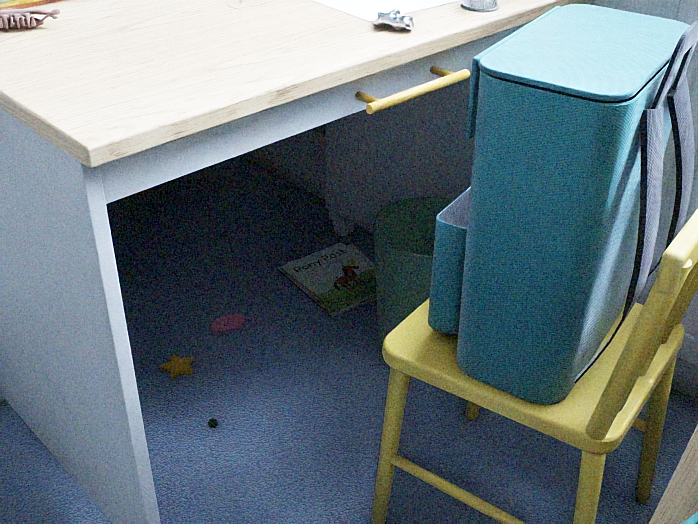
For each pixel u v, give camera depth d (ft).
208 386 4.639
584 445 2.883
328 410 4.495
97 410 3.134
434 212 4.879
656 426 3.696
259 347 4.937
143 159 2.511
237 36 3.065
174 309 5.240
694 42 2.569
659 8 3.962
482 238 2.761
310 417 4.447
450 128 4.821
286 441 4.295
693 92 3.665
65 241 2.686
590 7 3.027
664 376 3.536
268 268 5.651
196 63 2.816
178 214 6.247
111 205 6.345
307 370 4.769
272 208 6.348
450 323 3.174
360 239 5.989
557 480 4.101
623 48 2.640
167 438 4.297
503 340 2.920
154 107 2.490
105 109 2.472
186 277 5.543
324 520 3.872
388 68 2.989
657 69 2.500
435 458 4.213
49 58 2.839
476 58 2.547
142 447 3.020
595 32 2.775
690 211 3.892
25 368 3.707
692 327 4.143
